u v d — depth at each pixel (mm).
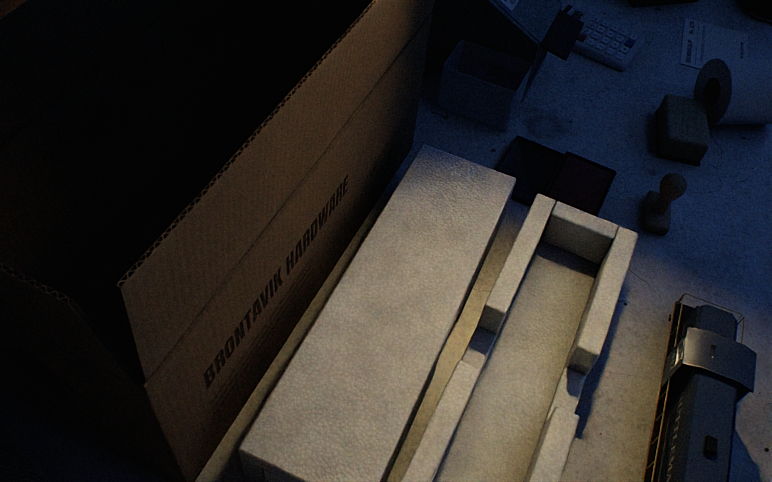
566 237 804
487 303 703
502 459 655
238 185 457
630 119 1013
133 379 463
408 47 736
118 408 527
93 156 709
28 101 601
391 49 673
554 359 728
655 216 872
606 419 710
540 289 784
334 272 797
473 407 686
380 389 634
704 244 872
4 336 527
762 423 722
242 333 603
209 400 590
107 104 699
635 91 1055
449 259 734
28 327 475
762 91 954
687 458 597
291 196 585
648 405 724
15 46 569
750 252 870
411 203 780
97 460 641
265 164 488
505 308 701
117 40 676
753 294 828
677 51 1131
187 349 506
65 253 726
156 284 408
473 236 757
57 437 652
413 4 672
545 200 800
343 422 611
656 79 1079
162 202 835
